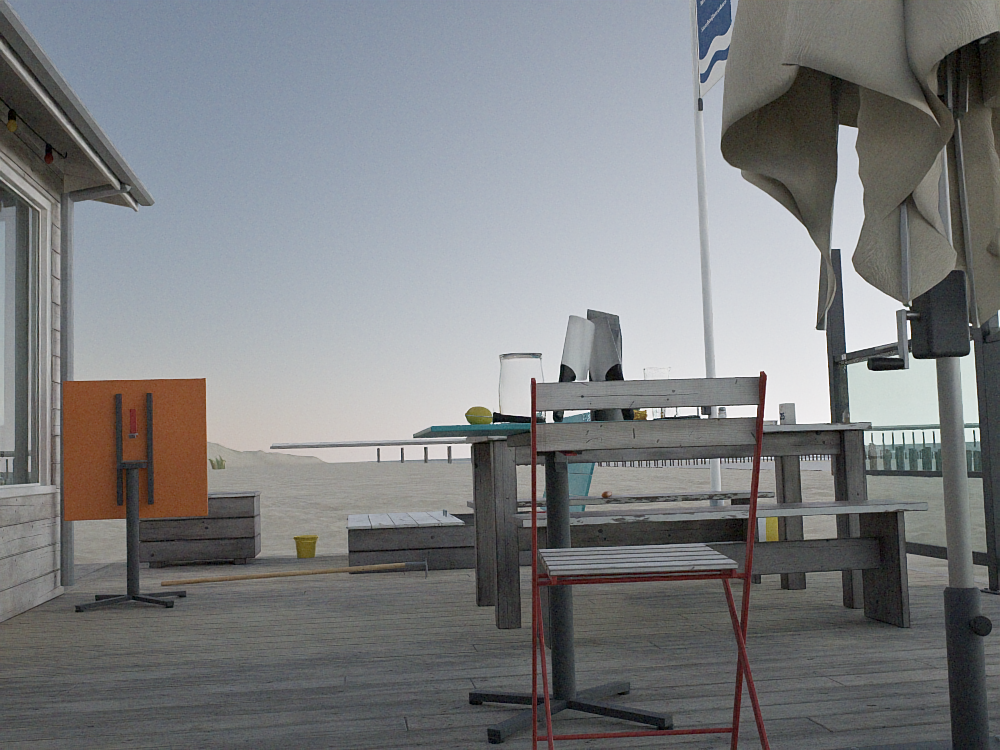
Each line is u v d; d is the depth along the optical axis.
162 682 3.328
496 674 3.296
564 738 2.112
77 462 5.372
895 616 3.932
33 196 5.438
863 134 2.082
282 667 3.520
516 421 2.520
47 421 5.614
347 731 2.657
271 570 6.739
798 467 5.080
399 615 4.617
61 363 5.712
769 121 2.428
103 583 6.261
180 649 3.920
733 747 2.136
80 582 6.354
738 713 2.105
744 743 2.432
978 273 2.434
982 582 5.062
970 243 2.433
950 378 2.201
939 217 2.038
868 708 2.716
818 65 1.948
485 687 3.121
